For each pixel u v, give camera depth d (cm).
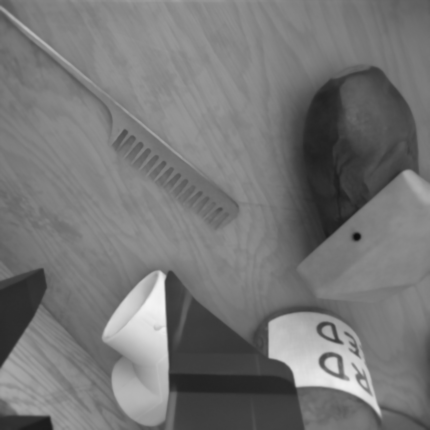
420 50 25.0
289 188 30.2
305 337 31.1
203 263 34.1
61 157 31.2
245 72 26.8
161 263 34.6
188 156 29.9
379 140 22.1
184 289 14.2
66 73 28.2
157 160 30.0
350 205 24.5
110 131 29.7
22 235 35.0
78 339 39.9
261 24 25.4
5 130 30.7
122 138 29.9
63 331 38.9
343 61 25.8
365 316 34.7
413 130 23.9
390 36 24.9
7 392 31.5
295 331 31.9
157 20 26.0
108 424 38.7
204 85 27.5
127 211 32.7
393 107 22.0
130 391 33.0
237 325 36.8
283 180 29.9
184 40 26.3
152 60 27.1
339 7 24.5
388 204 23.0
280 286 34.3
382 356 36.5
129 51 27.0
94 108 29.1
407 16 24.3
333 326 32.5
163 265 34.7
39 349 35.7
